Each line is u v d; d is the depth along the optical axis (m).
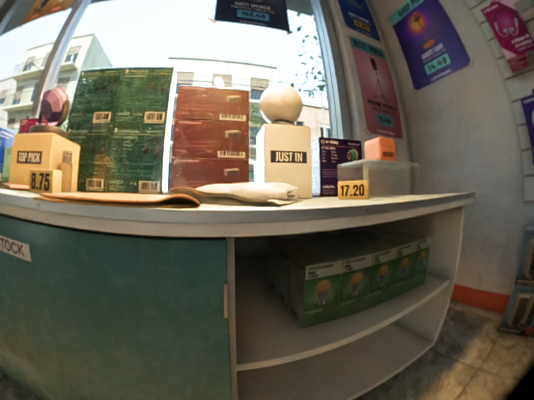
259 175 0.618
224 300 0.199
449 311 0.513
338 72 1.016
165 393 0.162
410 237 0.430
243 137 0.677
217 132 0.661
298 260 0.360
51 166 0.354
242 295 0.463
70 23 0.699
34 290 0.141
